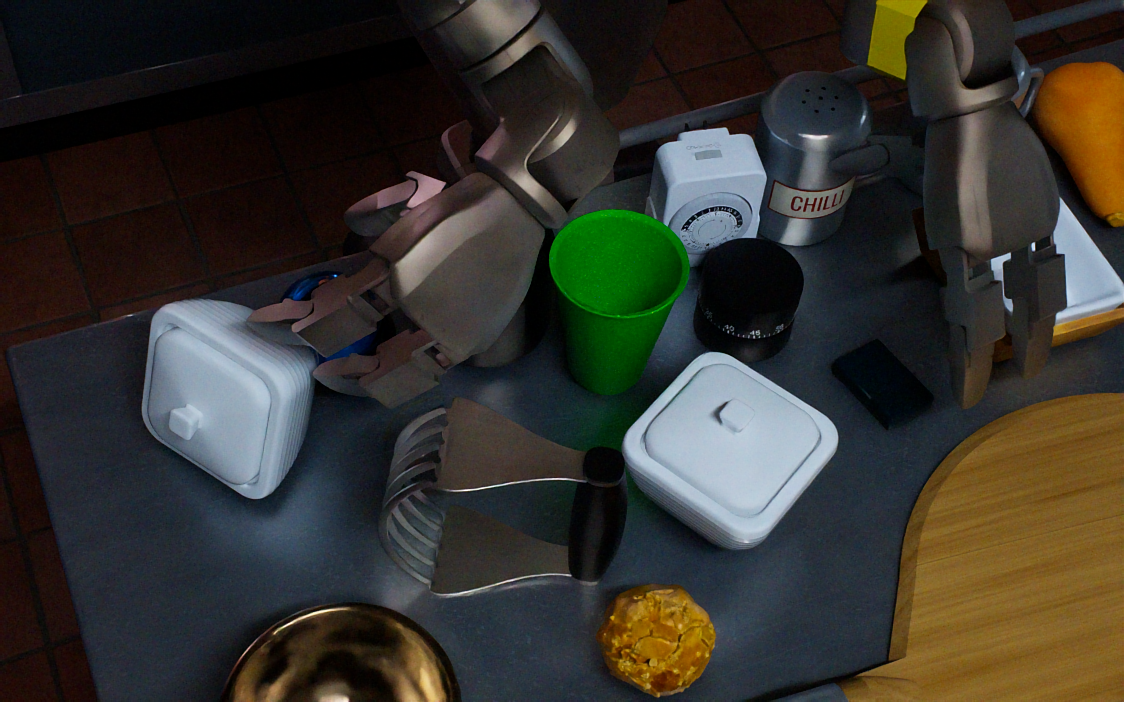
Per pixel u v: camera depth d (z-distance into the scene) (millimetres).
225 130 2396
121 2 2298
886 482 999
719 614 936
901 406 1021
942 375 1053
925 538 965
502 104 880
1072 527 978
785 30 2604
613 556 918
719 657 920
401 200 903
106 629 910
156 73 2233
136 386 1011
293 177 2347
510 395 1023
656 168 1052
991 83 965
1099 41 2625
